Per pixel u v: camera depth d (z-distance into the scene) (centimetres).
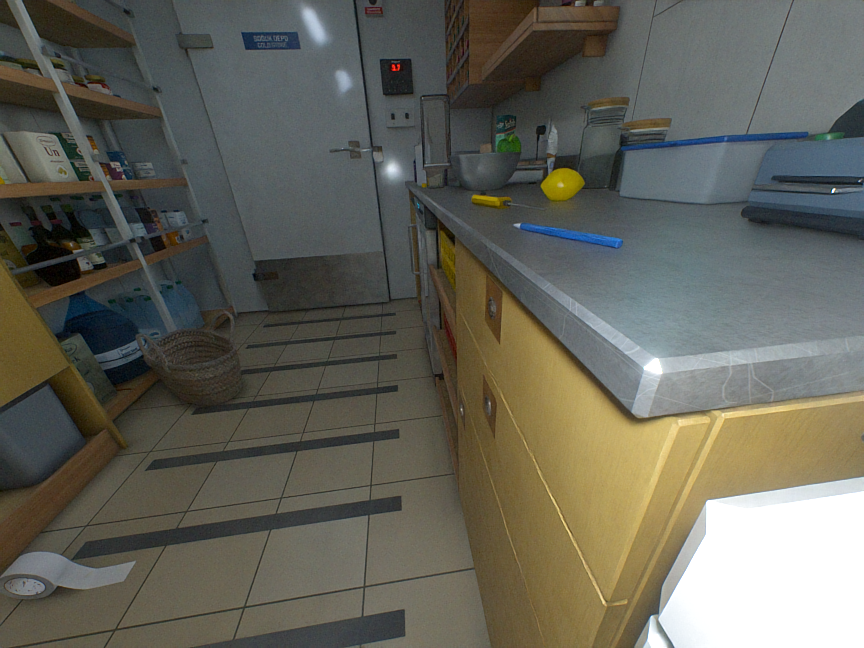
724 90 66.7
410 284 257.3
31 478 102.1
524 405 32.1
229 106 186.8
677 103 77.5
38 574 79.3
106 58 177.4
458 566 84.3
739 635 7.6
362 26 184.4
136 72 181.4
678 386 12.4
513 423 36.3
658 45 81.3
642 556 18.4
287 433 130.7
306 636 73.0
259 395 154.5
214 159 204.0
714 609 8.2
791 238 27.7
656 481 15.4
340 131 198.9
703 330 14.0
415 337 200.2
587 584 22.8
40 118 152.5
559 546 27.0
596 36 98.1
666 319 15.1
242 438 129.4
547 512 28.9
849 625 6.0
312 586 81.8
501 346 38.0
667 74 79.5
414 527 94.0
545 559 30.5
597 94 106.1
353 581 82.4
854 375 13.4
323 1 172.0
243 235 225.9
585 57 110.5
